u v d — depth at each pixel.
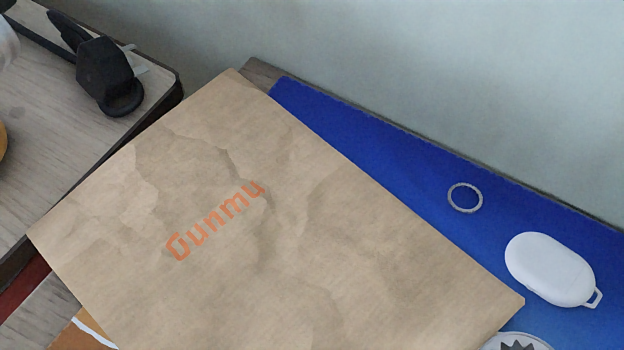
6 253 0.362
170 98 0.434
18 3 0.480
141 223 0.345
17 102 0.425
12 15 0.472
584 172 0.333
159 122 0.390
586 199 0.348
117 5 0.479
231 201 0.353
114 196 0.358
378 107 0.391
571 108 0.305
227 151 0.373
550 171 0.347
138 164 0.370
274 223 0.345
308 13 0.361
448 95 0.347
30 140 0.407
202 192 0.357
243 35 0.414
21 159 0.399
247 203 0.352
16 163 0.397
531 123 0.328
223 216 0.348
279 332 0.310
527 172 0.359
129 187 0.360
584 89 0.292
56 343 0.309
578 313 0.318
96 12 0.506
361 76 0.377
